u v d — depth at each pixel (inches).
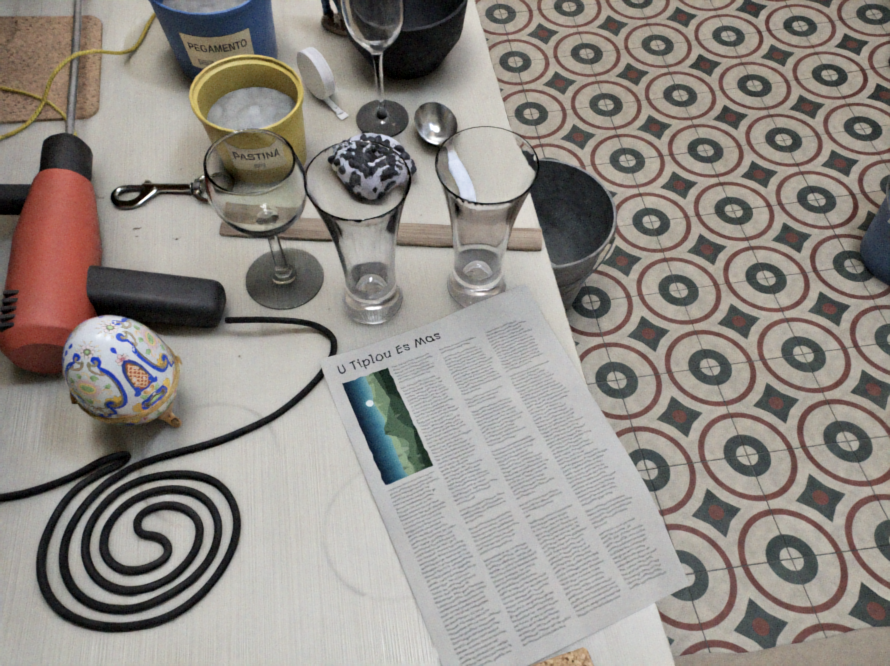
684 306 65.38
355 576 22.72
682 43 83.09
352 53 34.91
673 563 23.76
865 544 55.13
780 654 51.09
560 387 26.13
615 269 67.28
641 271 67.22
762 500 56.53
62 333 24.28
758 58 81.95
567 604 22.41
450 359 26.61
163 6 29.93
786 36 83.76
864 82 80.09
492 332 27.20
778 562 54.24
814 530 55.51
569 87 79.34
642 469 57.51
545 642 21.86
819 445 59.01
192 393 25.75
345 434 25.08
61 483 23.86
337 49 35.01
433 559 22.97
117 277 26.01
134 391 22.09
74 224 26.45
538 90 79.03
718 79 80.24
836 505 56.53
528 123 76.54
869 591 53.48
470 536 23.36
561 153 74.50
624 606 22.46
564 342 27.16
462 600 22.39
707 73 80.70
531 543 23.29
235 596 22.38
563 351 26.86
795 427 59.68
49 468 24.31
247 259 28.74
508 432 25.23
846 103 78.61
